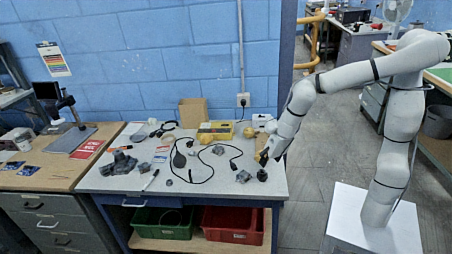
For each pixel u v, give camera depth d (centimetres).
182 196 102.5
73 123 163.4
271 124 84.1
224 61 129.1
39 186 111.9
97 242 135.6
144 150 129.8
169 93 144.6
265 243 139.3
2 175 121.9
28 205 123.7
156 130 143.6
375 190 86.2
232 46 124.1
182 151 125.6
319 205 185.8
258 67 128.3
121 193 107.1
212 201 107.2
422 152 223.9
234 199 104.5
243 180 100.1
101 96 152.3
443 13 245.2
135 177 112.1
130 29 126.2
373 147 236.9
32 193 118.2
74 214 123.5
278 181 101.0
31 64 146.4
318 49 450.2
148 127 150.5
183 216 160.6
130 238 150.9
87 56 138.3
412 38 61.0
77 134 147.3
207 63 131.0
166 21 121.6
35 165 126.4
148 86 143.8
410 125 70.1
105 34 129.6
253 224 150.2
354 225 95.7
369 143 242.6
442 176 197.7
